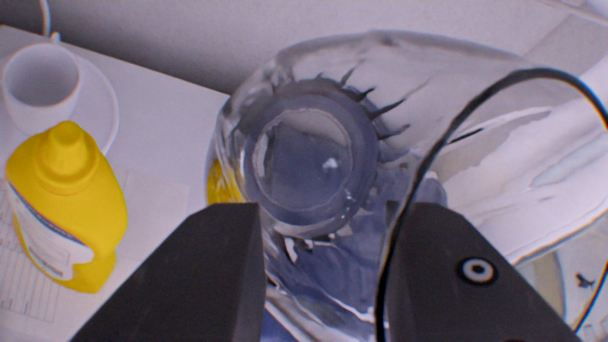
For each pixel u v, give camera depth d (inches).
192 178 18.31
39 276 13.63
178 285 3.17
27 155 9.61
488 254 3.37
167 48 23.09
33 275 13.53
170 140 18.64
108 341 2.70
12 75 14.01
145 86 19.28
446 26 21.29
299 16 21.29
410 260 3.35
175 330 2.81
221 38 22.53
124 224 11.19
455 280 3.15
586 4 18.77
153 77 19.70
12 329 12.32
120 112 18.12
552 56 20.41
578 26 19.09
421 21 21.16
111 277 14.91
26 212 10.54
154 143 18.22
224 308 2.98
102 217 10.26
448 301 2.98
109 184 10.51
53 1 20.05
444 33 21.67
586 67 18.26
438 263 3.31
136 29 21.95
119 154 17.25
